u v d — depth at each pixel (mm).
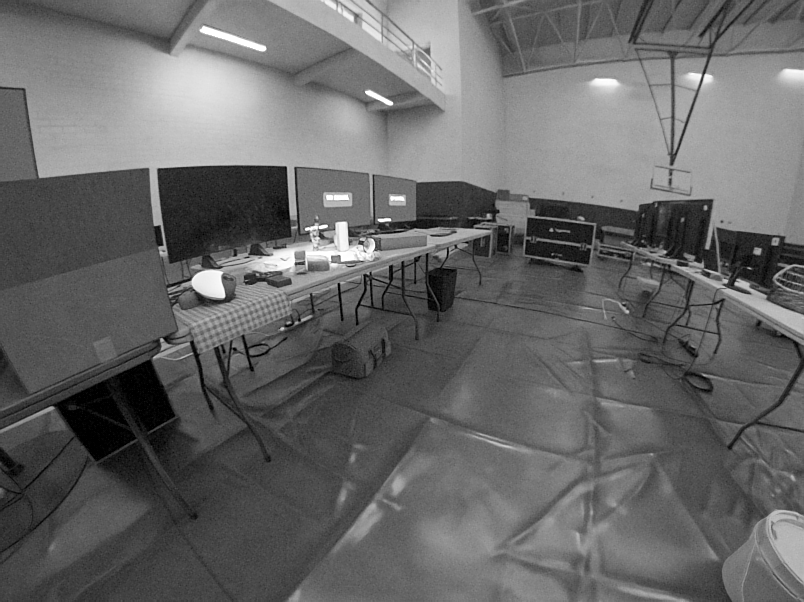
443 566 682
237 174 1506
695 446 924
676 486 768
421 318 2630
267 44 3503
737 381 1304
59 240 325
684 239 2142
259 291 970
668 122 8692
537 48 10312
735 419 995
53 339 343
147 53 2350
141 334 542
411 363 1888
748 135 6611
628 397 1385
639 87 8740
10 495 500
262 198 1726
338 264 1377
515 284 3761
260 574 607
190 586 507
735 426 950
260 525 779
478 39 7758
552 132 12100
